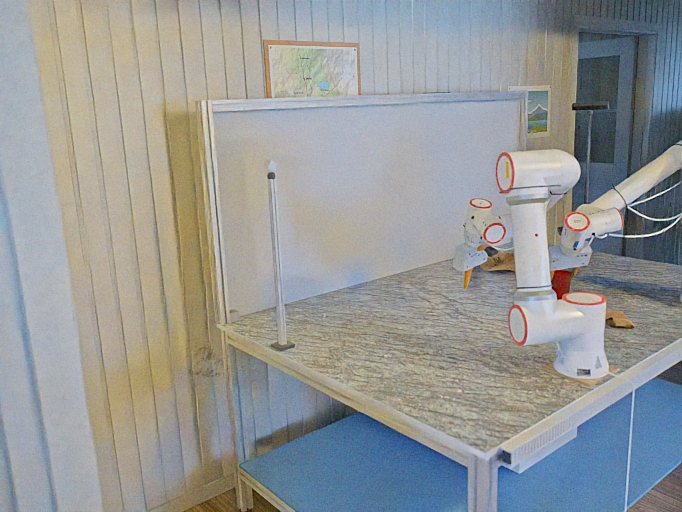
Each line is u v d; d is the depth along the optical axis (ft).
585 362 5.745
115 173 7.206
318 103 8.106
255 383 8.904
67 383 2.760
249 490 8.254
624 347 6.500
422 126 9.562
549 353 6.428
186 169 7.752
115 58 7.014
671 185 16.460
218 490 8.746
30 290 2.605
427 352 6.585
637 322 7.191
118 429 7.697
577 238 6.925
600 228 6.890
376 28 9.335
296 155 8.166
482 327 7.239
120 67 7.063
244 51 8.013
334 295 8.693
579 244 7.027
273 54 8.253
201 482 8.605
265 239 8.056
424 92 10.204
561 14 12.232
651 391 9.574
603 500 7.055
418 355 6.517
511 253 9.662
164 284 7.795
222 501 8.610
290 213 8.244
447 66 10.455
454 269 9.769
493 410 5.302
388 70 9.610
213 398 8.525
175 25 7.392
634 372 5.932
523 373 5.988
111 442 7.689
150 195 7.533
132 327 7.614
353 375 6.102
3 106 2.441
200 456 8.532
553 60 12.314
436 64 10.282
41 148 2.550
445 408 5.371
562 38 12.387
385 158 9.175
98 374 7.433
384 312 7.900
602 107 9.820
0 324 2.574
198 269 8.063
